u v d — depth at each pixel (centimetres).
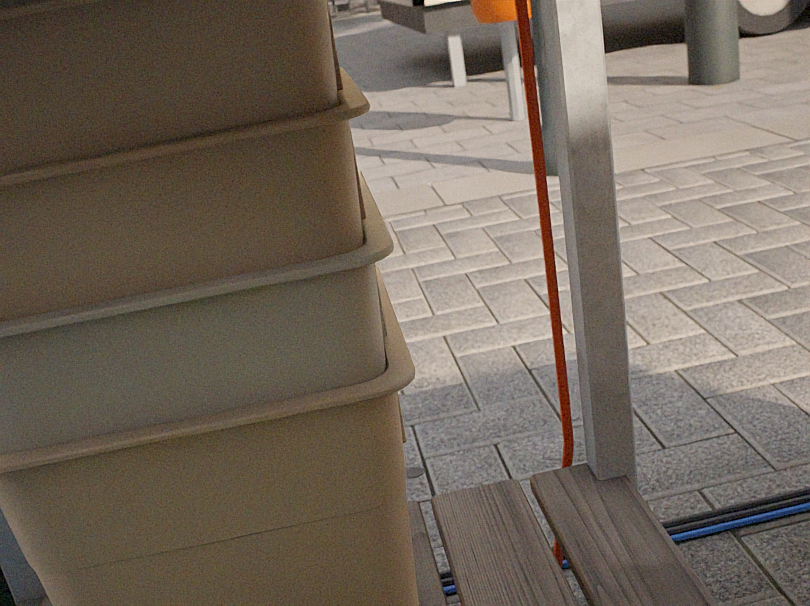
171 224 42.9
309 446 47.8
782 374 140.4
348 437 48.0
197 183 42.3
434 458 133.7
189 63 40.5
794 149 264.0
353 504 49.7
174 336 44.7
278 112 42.0
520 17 77.6
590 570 75.8
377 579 52.1
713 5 364.2
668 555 75.9
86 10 39.0
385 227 47.9
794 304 163.4
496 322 178.5
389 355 49.8
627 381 84.6
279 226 43.7
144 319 44.1
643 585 73.0
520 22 77.8
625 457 87.5
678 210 225.6
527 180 275.6
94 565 48.8
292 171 42.8
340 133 43.3
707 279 182.1
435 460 133.1
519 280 196.8
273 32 40.5
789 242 193.3
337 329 45.9
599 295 81.2
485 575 77.4
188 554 49.5
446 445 136.5
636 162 275.9
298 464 48.2
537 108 80.6
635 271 192.5
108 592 49.7
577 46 73.4
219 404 46.5
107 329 44.0
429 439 139.0
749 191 231.0
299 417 47.1
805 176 236.0
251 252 44.0
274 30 40.5
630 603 71.3
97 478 46.7
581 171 77.0
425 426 143.0
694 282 180.8
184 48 40.2
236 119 41.8
